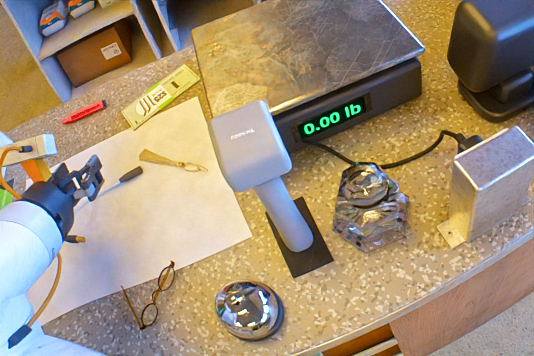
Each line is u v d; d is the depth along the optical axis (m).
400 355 0.745
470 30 0.528
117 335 0.365
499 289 0.746
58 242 0.317
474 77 0.572
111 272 0.434
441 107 0.654
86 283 0.411
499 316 1.153
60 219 0.340
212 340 0.386
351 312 0.429
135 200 0.532
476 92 0.602
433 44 0.763
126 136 0.624
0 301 0.240
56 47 1.512
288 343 0.395
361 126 0.634
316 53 0.594
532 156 0.424
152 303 0.398
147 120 0.651
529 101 0.624
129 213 0.514
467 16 0.529
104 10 1.691
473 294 0.643
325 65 0.575
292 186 0.560
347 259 0.480
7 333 0.246
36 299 0.387
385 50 0.592
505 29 0.513
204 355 0.367
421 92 0.658
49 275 0.411
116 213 0.511
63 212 0.349
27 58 2.232
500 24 0.514
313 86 0.547
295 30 0.635
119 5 1.708
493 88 0.624
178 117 0.655
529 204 0.522
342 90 0.581
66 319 0.372
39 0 1.618
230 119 0.404
